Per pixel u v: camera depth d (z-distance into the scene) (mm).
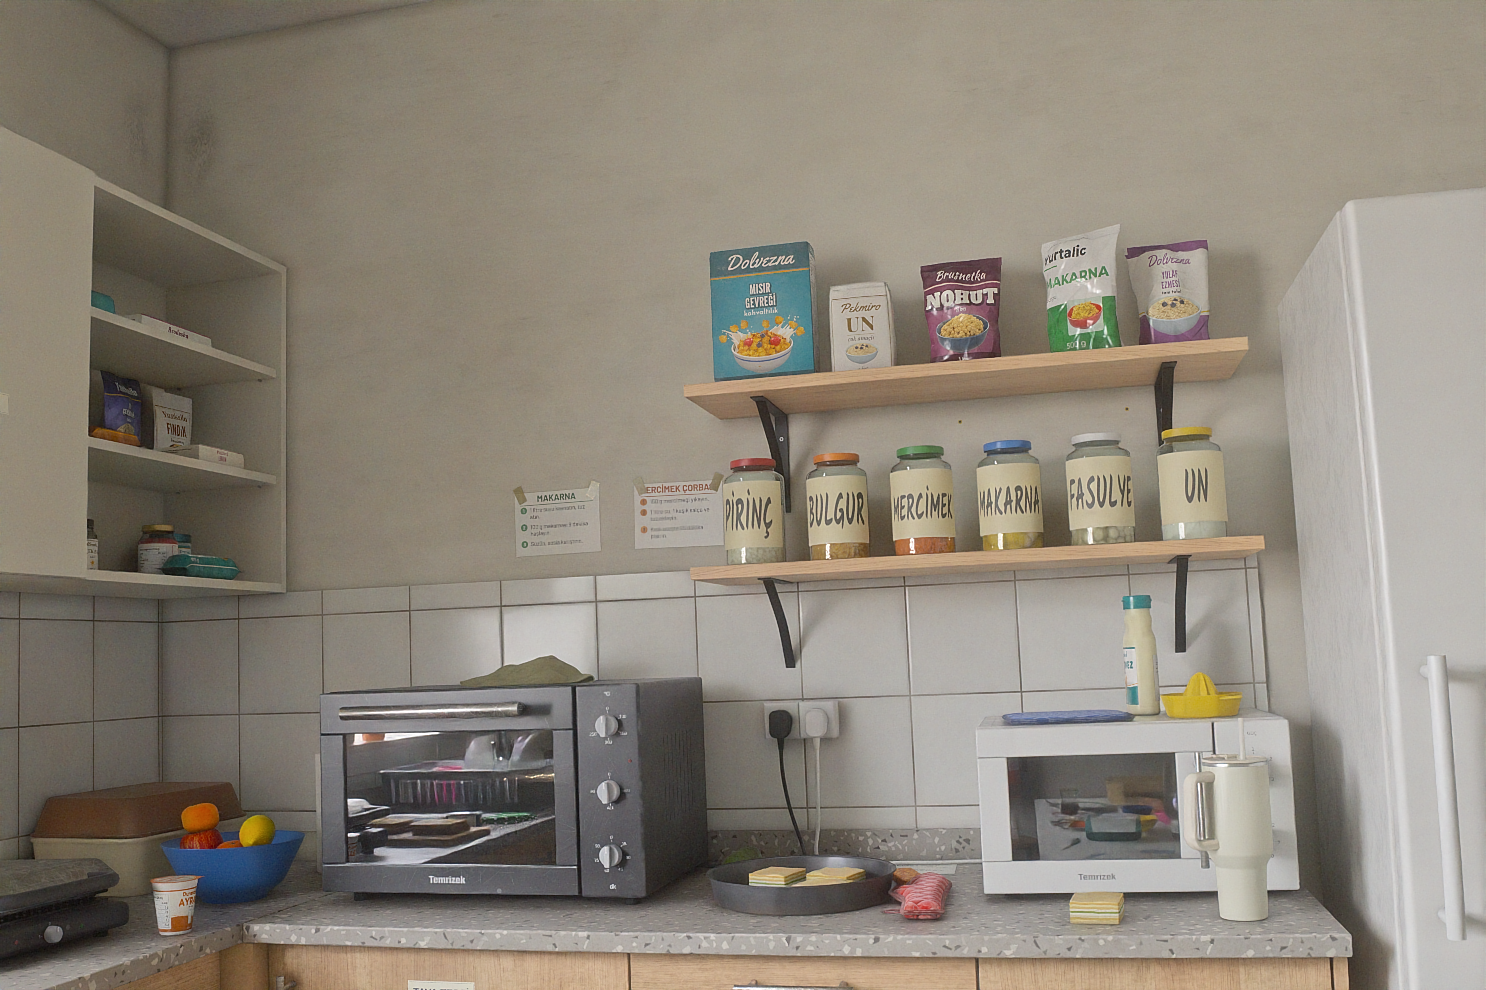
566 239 2670
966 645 2398
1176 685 2305
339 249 2794
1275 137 2357
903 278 2497
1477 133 2274
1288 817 1888
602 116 2677
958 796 2376
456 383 2699
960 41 2513
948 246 2482
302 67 2860
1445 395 1648
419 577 2678
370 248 2776
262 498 2759
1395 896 1663
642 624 2547
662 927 1895
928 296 2361
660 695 2173
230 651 2757
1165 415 2281
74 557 2117
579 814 2071
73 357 2141
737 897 1980
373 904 2153
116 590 2472
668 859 2157
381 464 2722
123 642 2681
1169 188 2395
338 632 2701
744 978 1865
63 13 2614
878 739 2420
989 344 2318
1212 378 2324
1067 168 2442
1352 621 1829
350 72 2829
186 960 1883
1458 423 1641
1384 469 1657
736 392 2293
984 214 2472
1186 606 2313
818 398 2376
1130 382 2335
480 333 2696
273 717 2719
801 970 1847
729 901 1996
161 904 1933
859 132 2544
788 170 2571
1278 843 1888
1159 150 2405
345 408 2755
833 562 2224
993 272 2340
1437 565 1632
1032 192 2454
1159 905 1892
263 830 2222
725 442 2551
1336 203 2322
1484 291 1647
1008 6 2497
